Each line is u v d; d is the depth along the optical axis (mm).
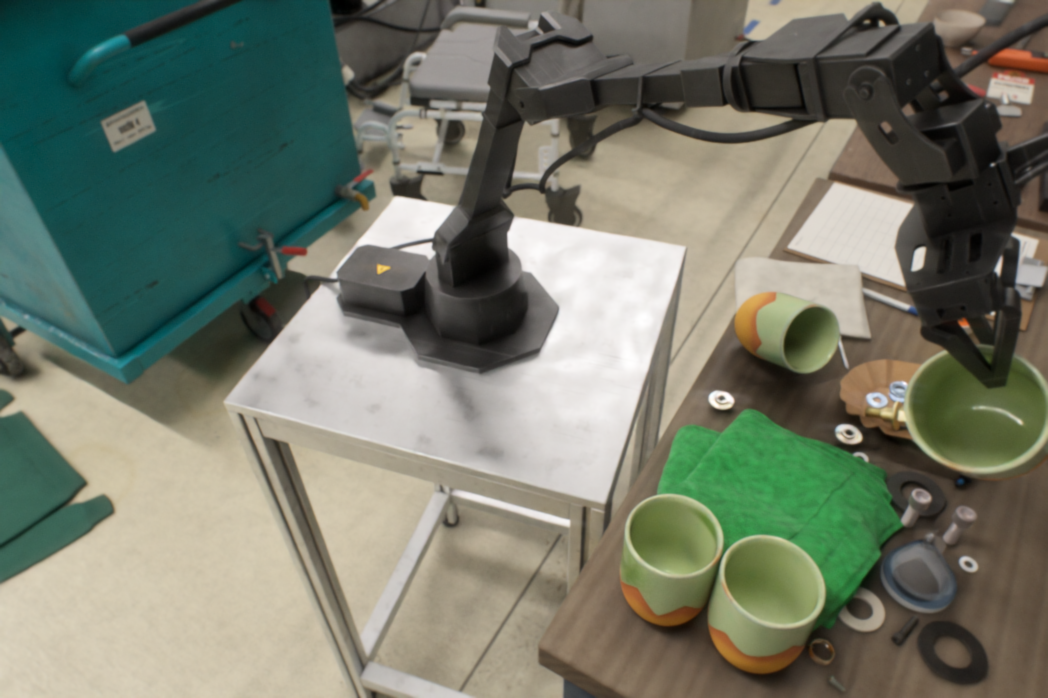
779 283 1048
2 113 1404
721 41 3436
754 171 2983
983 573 732
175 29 1645
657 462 840
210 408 2142
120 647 1639
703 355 2242
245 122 1892
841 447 848
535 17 3323
